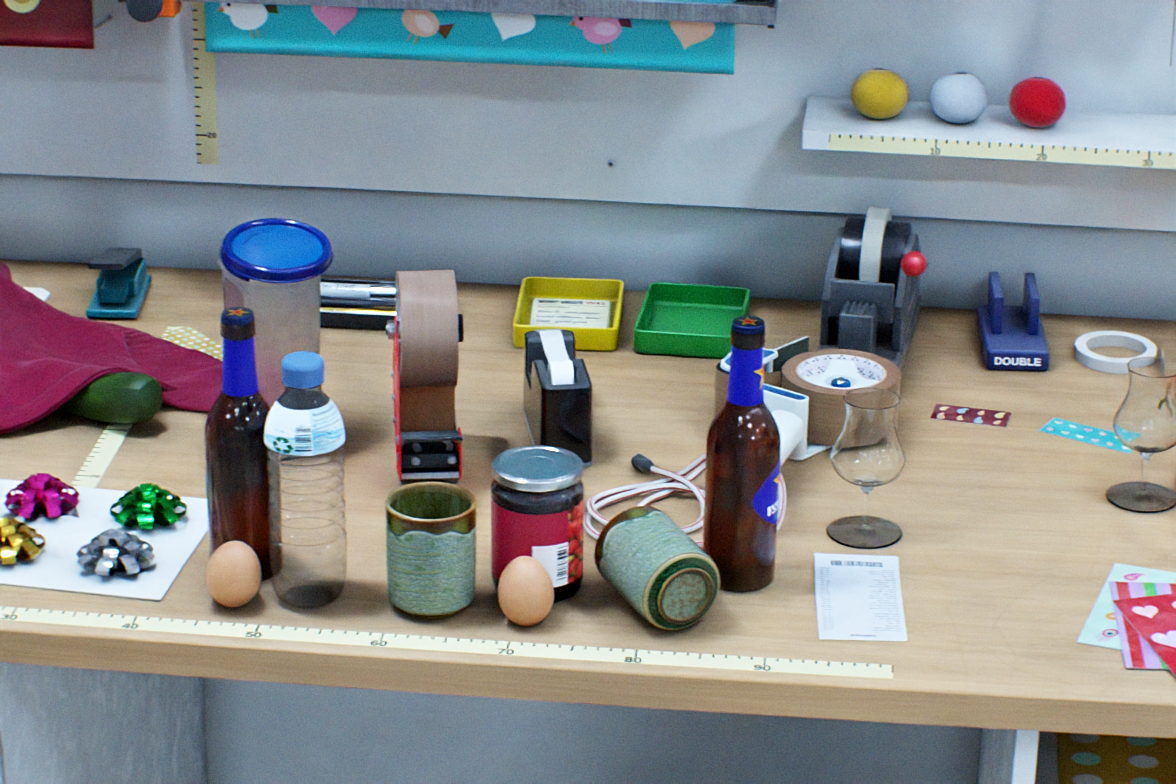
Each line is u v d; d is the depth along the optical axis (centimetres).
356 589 254.5
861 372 286.3
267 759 335.5
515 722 330.3
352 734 333.1
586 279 311.7
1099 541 264.2
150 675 308.2
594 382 294.2
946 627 249.6
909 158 305.3
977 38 299.8
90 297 312.4
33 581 254.3
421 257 317.2
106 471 274.6
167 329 304.8
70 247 321.0
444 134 309.6
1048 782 259.6
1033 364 297.4
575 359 279.5
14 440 280.3
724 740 328.4
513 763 332.3
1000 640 247.6
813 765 328.5
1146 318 311.2
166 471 274.7
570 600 253.2
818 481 274.7
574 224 314.0
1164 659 244.1
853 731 326.3
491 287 316.1
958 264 311.2
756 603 253.1
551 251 315.4
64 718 275.6
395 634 247.3
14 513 266.0
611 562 249.8
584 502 270.2
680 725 328.3
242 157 312.9
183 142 313.0
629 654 244.8
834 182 307.1
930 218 309.6
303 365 243.5
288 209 316.7
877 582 256.6
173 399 287.9
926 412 288.8
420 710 331.0
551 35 288.3
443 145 310.1
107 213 319.1
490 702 329.7
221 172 313.8
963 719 240.8
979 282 311.7
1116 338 303.8
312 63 308.2
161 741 314.3
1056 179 304.5
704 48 287.1
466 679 244.1
